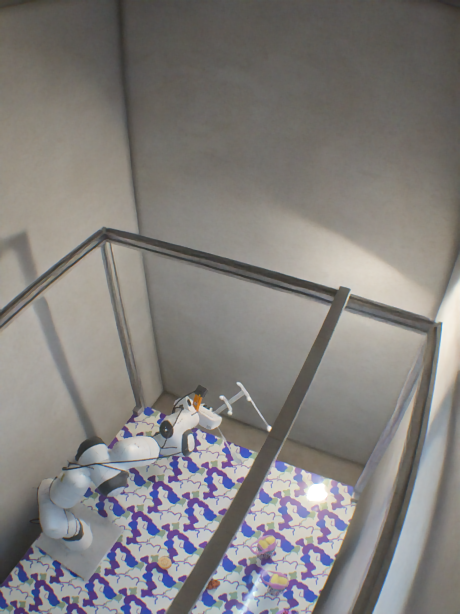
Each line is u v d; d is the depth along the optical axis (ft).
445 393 3.599
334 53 4.366
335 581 5.493
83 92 5.188
